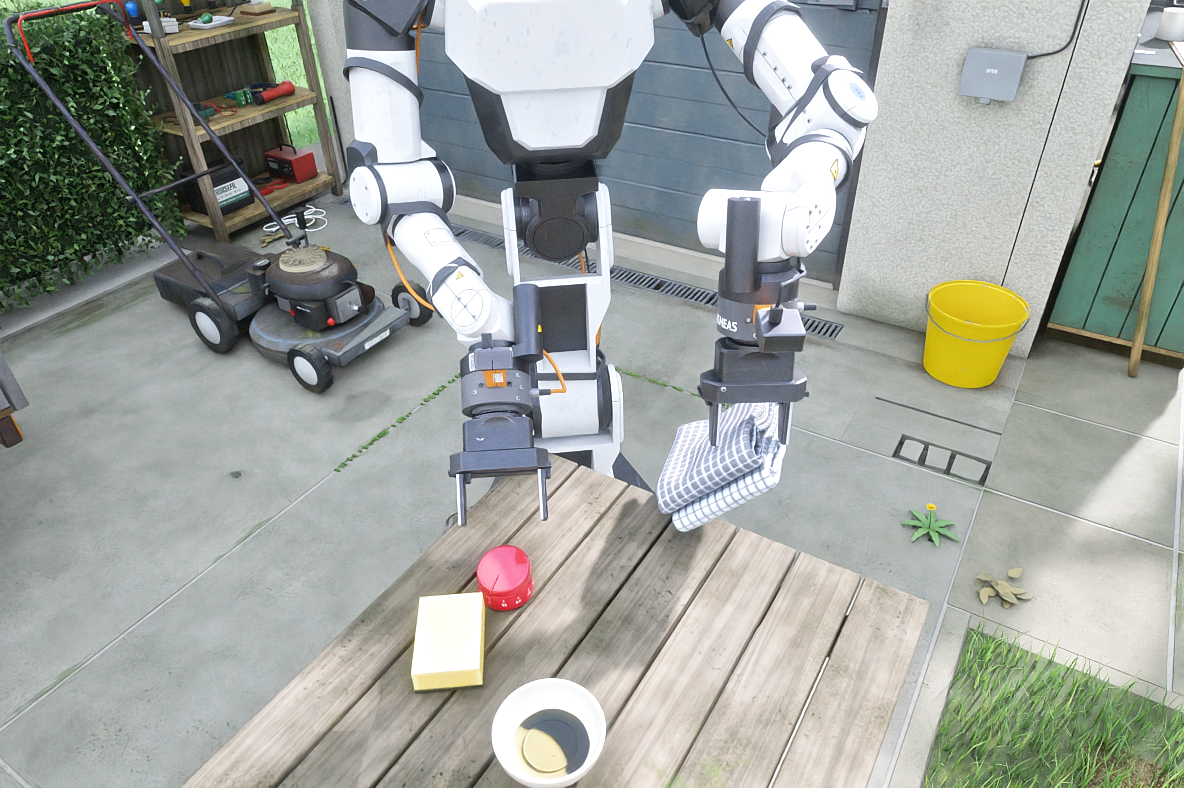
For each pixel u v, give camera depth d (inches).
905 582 76.10
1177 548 78.93
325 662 35.13
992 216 99.34
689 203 128.86
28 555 81.34
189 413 100.24
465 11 39.51
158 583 77.99
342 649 35.66
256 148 154.10
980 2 88.70
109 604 76.02
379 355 110.07
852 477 88.10
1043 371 103.63
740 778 30.54
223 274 116.16
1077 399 98.66
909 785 60.38
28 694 68.34
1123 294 100.55
